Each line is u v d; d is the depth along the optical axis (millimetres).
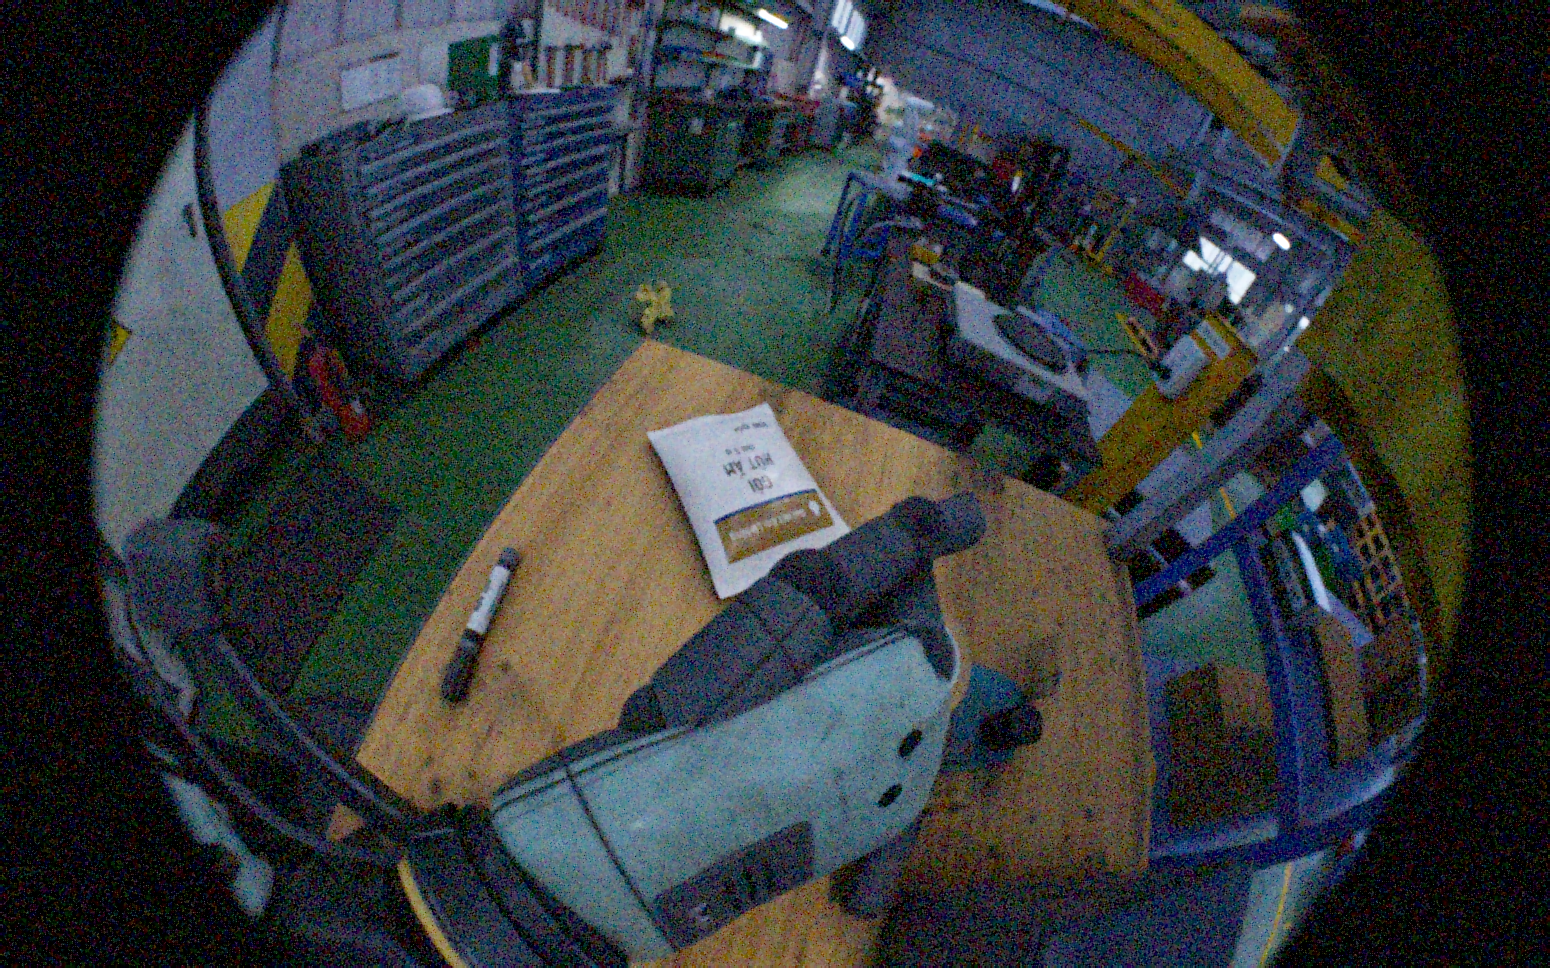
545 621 300
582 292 1992
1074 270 5738
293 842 262
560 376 1595
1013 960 104
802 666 96
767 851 73
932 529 132
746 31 3204
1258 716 506
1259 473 3222
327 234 799
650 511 385
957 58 9348
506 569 302
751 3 2279
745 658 93
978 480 517
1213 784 438
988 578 426
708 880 65
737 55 3376
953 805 131
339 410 1034
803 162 5179
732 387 514
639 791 68
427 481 1167
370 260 888
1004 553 453
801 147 6107
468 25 949
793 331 2151
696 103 2603
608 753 76
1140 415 775
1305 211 3645
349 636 800
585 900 53
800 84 5387
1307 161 111
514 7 1164
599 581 332
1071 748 318
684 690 89
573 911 52
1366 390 89
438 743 216
